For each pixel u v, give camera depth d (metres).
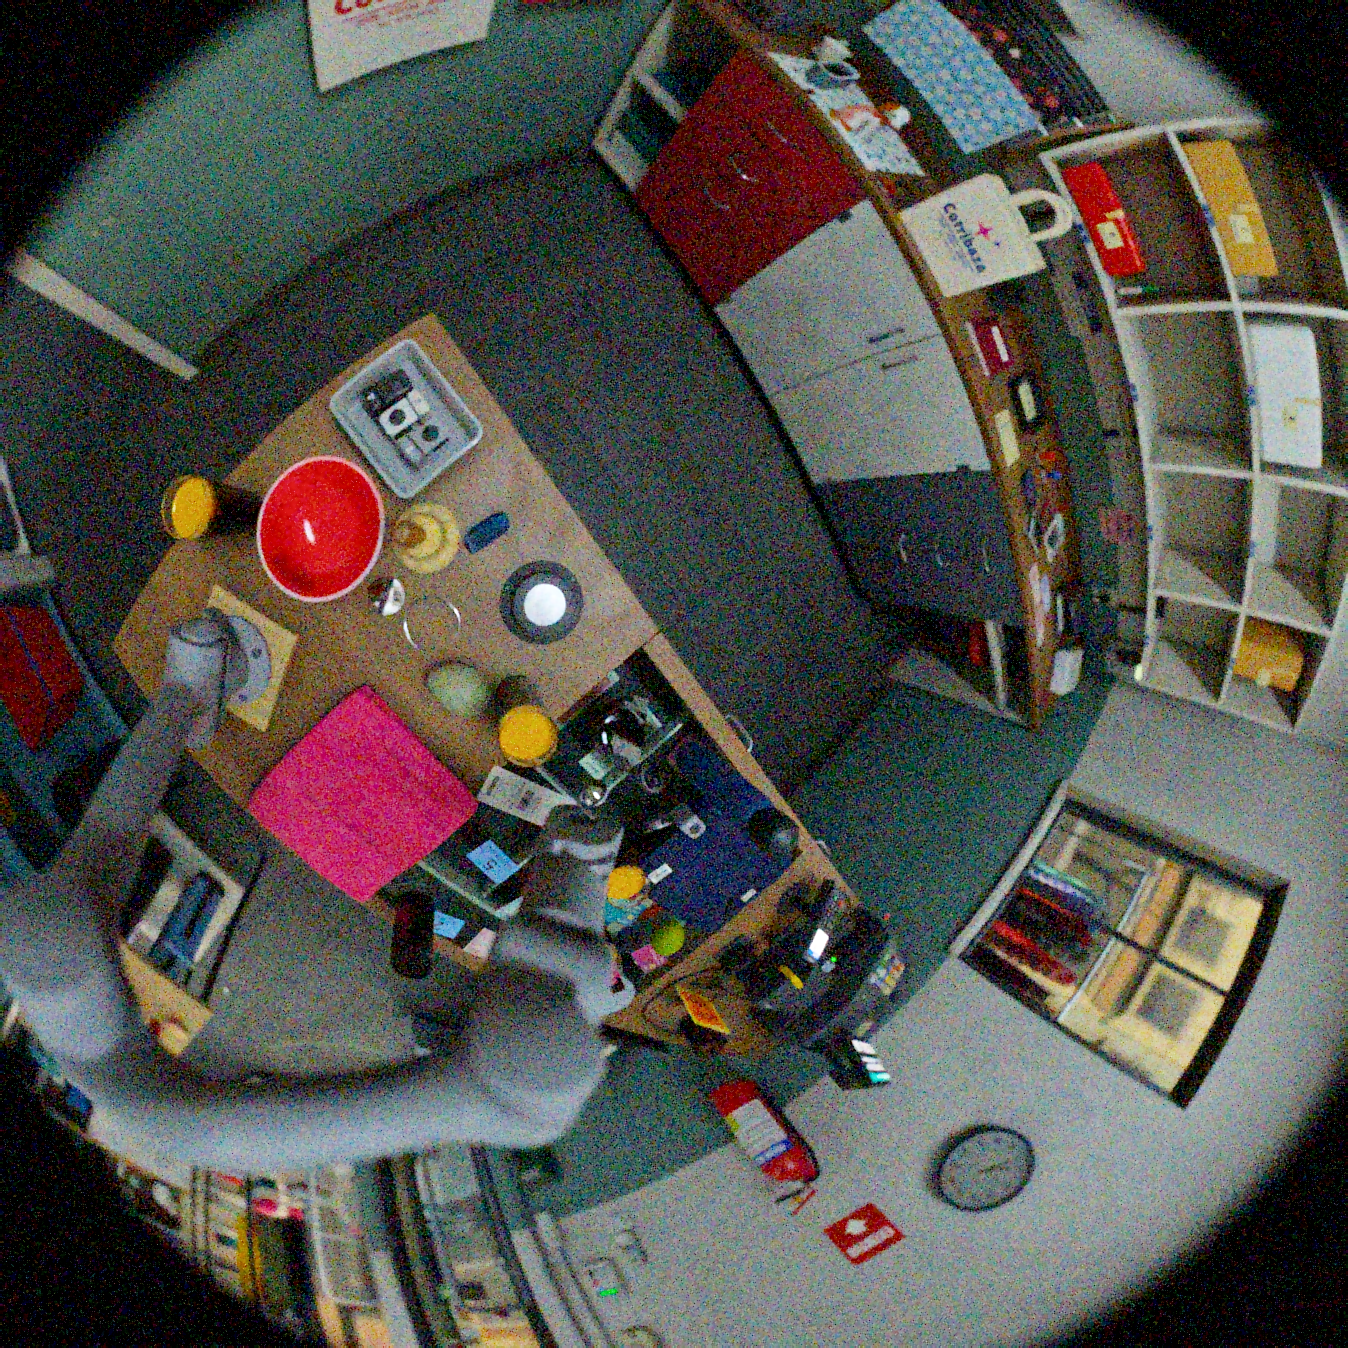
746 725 1.880
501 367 1.142
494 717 0.520
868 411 1.183
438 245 0.901
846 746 2.075
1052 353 0.852
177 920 0.542
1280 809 0.506
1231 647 0.681
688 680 0.633
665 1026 0.820
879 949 0.911
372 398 0.334
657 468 1.458
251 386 0.760
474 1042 0.123
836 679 2.069
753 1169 0.759
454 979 1.509
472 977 1.546
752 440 1.592
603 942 0.232
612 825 0.407
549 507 0.495
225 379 0.697
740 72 0.439
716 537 1.620
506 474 0.463
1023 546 1.077
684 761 0.608
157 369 0.514
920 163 0.625
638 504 1.460
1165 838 0.875
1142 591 1.064
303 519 0.348
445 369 0.396
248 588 0.343
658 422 1.418
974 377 0.836
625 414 1.361
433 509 0.423
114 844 0.075
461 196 0.856
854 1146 0.712
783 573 1.791
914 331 0.855
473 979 1.550
